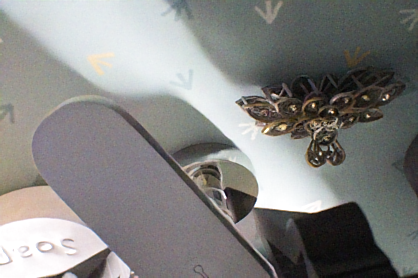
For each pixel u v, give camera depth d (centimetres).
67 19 27.4
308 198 38.2
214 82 31.1
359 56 31.5
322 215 16.8
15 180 33.3
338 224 16.5
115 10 27.5
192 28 28.8
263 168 35.8
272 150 34.9
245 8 28.5
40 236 32.8
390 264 15.2
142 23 28.2
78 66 29.1
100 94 30.4
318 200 38.4
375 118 32.5
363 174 37.5
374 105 31.9
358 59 31.6
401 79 32.9
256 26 29.3
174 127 32.6
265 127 30.9
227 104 32.1
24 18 27.1
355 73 31.8
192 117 32.3
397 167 37.6
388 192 39.0
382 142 35.9
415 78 33.1
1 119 30.5
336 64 31.6
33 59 28.5
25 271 34.5
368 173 37.5
